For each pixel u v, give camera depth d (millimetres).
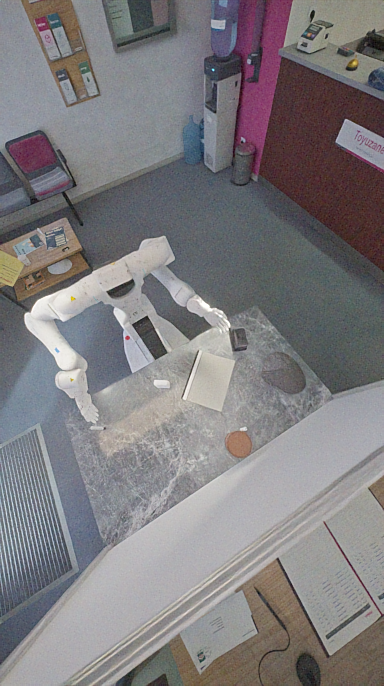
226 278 2343
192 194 2929
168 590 390
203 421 1110
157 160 3141
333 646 641
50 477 1709
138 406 1163
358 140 1781
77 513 1606
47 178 2476
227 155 2935
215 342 1276
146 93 2525
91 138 2593
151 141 2921
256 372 1189
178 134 3016
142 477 1032
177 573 425
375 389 809
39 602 1428
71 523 1584
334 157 1994
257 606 692
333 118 1856
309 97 1931
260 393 1143
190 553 471
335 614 666
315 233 2500
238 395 1148
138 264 810
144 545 710
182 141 3110
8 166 2349
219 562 377
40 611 1411
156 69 2413
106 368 2037
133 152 2917
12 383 2048
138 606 399
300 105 2024
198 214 2767
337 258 2339
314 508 334
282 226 2580
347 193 2048
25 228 2906
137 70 2346
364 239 2118
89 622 451
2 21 1760
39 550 1532
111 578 610
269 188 2810
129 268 803
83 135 2537
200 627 679
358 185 1939
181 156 3252
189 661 656
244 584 714
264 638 663
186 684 639
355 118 1732
